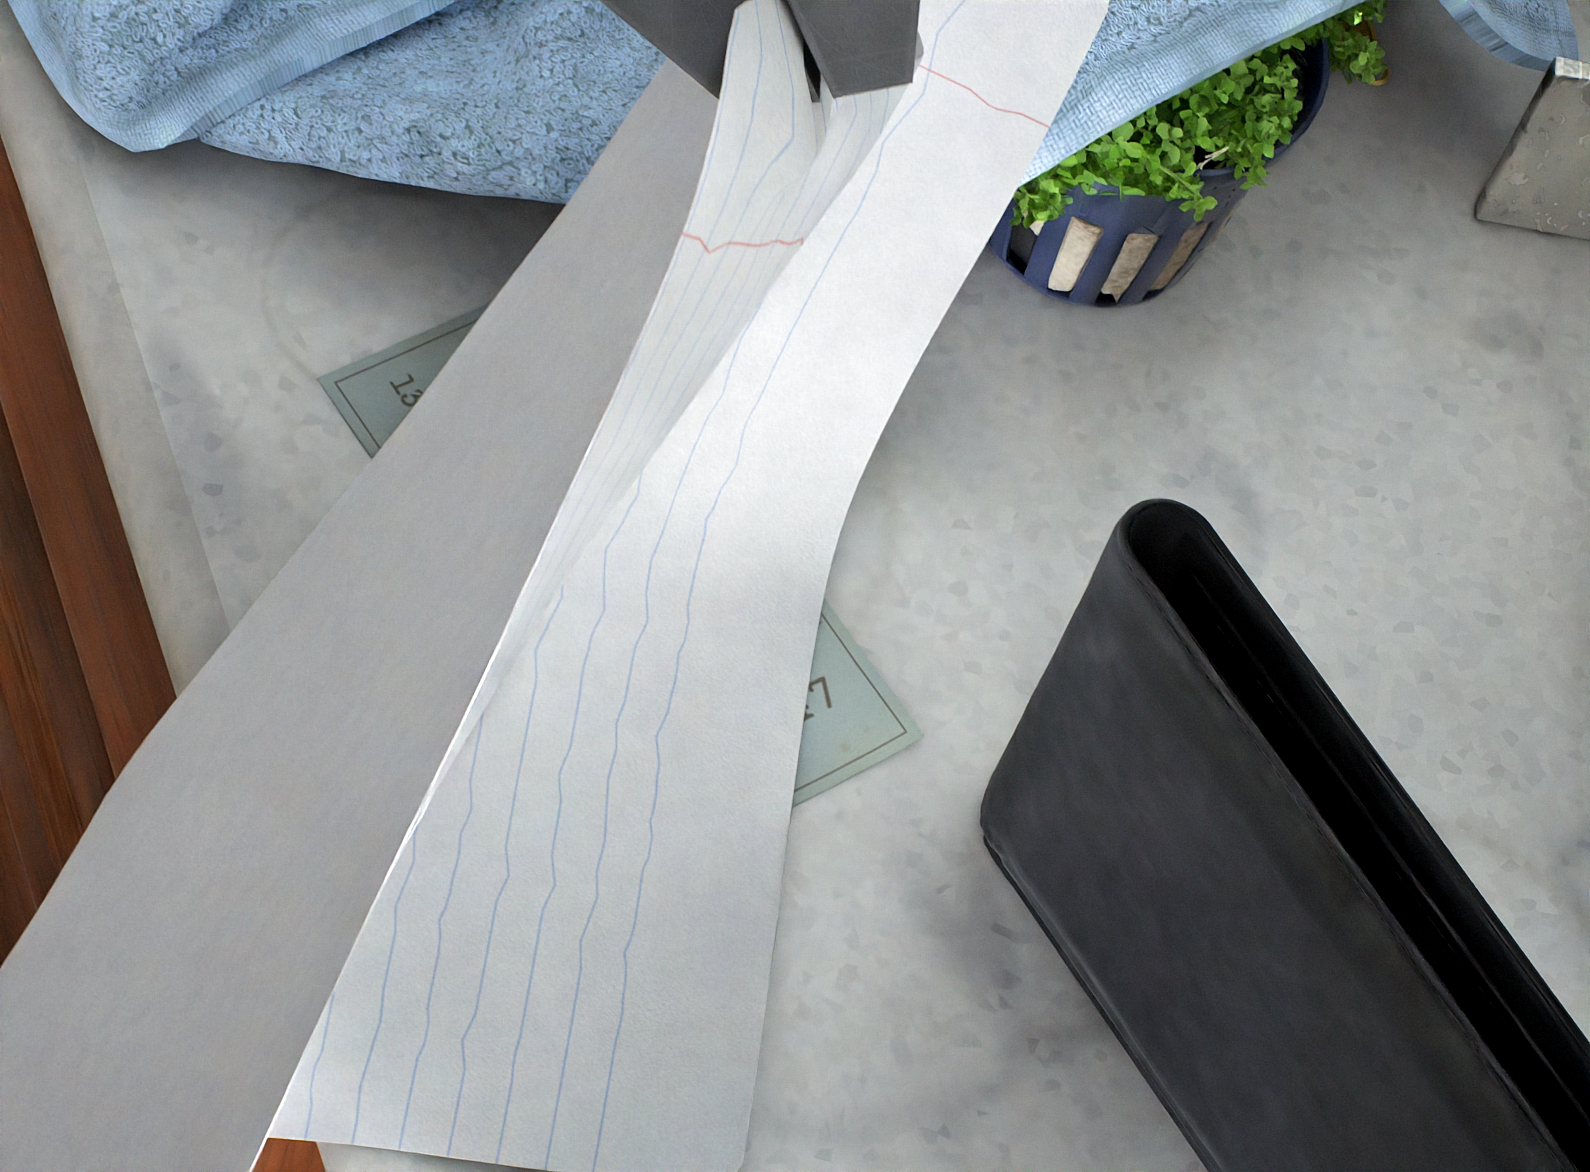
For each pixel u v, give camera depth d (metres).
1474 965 0.575
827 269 0.666
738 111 0.433
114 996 0.563
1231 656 0.598
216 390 0.677
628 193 0.577
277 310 0.686
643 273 0.550
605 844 0.647
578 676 0.659
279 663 0.580
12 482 0.946
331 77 0.691
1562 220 0.741
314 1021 0.457
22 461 0.895
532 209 0.706
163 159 0.697
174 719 0.602
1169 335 0.718
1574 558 0.711
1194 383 0.714
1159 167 0.669
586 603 0.663
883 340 0.673
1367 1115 0.587
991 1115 0.639
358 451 0.676
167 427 0.671
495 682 0.454
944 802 0.664
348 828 0.519
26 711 1.093
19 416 0.898
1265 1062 0.606
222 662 0.600
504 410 0.566
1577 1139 0.570
